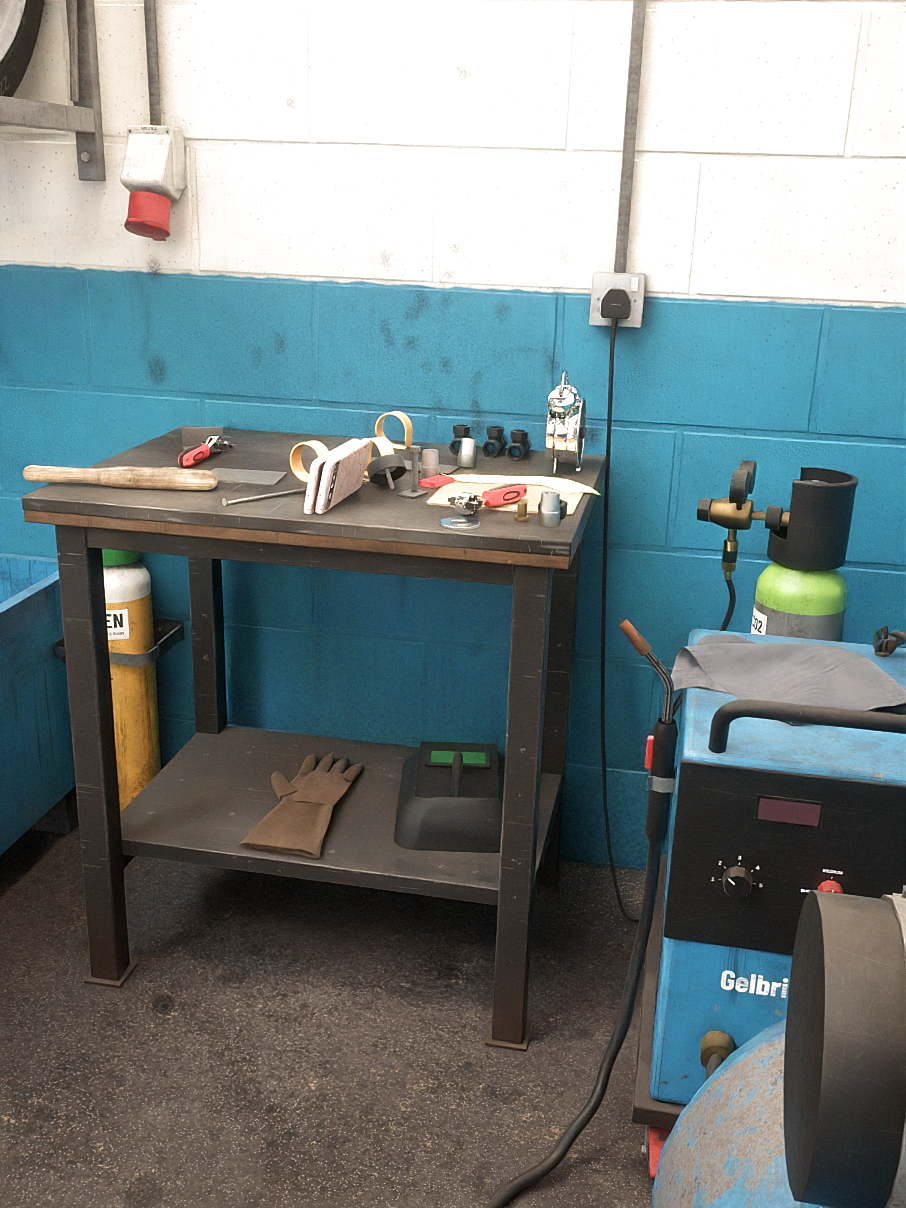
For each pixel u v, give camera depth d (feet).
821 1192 2.272
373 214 6.999
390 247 7.040
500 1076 6.131
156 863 7.923
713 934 4.998
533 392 7.148
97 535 5.864
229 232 7.193
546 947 7.180
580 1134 5.776
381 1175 5.501
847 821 4.726
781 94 6.396
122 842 6.624
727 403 6.951
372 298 7.154
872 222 6.505
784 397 6.880
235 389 7.499
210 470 6.389
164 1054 6.211
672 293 6.827
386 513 5.672
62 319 7.573
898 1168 2.185
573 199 6.761
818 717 4.558
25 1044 6.253
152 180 6.868
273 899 7.568
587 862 8.086
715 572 7.279
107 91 7.071
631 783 7.829
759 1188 3.012
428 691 7.912
